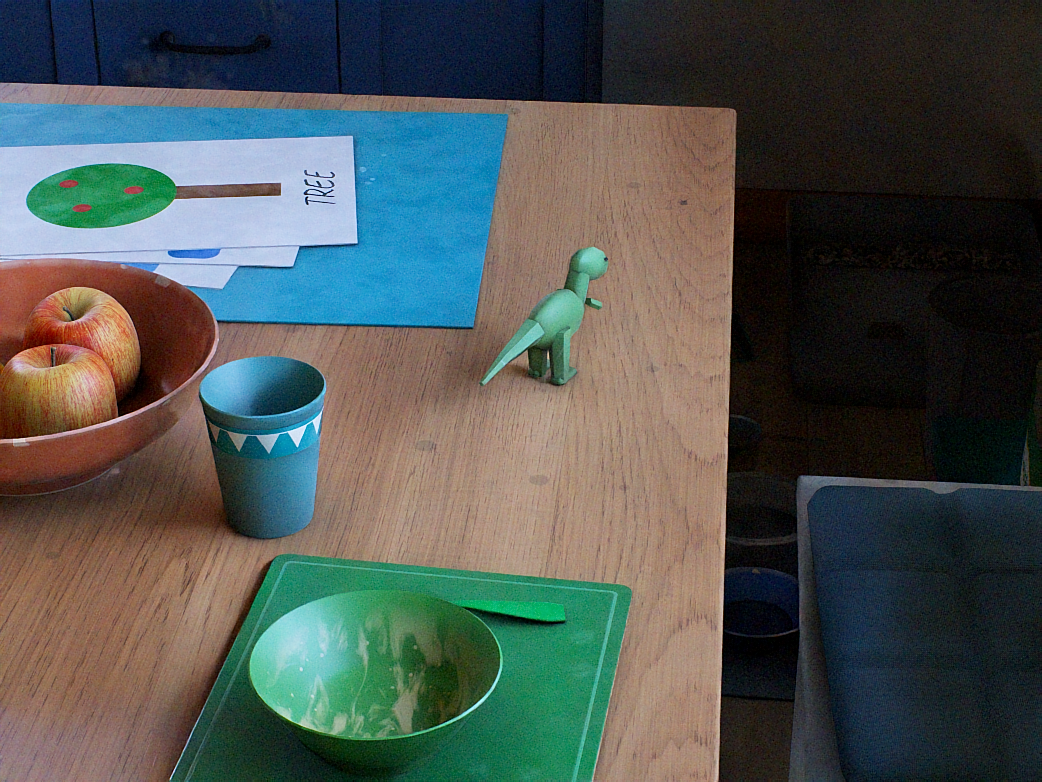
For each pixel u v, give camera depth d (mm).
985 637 1765
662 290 1677
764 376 3121
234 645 1275
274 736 1202
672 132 1940
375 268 1703
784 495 2786
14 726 1219
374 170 1863
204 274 1691
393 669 1227
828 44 3334
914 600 1799
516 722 1213
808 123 3397
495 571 1351
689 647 1283
